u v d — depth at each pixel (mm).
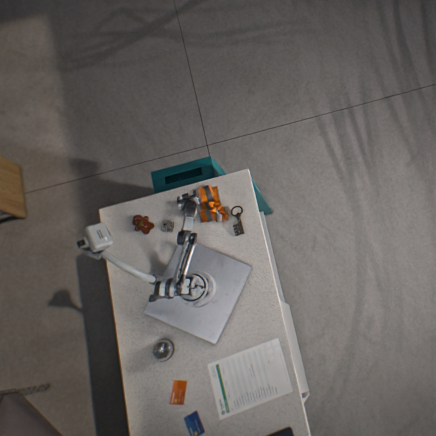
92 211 3586
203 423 2389
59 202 3605
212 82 3843
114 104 3798
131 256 2591
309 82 3840
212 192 2670
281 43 3927
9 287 3456
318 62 3883
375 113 3771
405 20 3975
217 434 2377
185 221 2270
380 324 3375
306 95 3811
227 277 2542
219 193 2674
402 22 3971
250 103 3796
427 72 3857
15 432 2806
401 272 3462
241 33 3951
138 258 2588
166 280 2124
